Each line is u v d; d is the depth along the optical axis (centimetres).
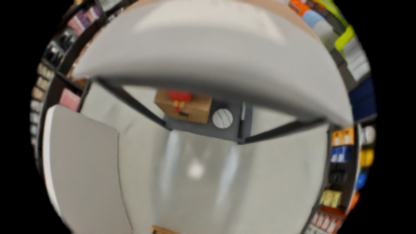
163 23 10.0
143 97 100.7
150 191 78.9
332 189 53.6
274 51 8.7
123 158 85.9
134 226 64.1
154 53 8.5
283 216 65.8
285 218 64.3
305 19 78.7
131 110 97.6
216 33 9.1
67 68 58.8
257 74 8.1
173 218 71.9
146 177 82.3
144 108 45.8
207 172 84.2
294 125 26.6
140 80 18.9
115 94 26.3
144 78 18.0
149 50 8.7
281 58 8.5
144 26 10.2
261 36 9.3
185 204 76.6
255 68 8.0
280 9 15.5
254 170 83.5
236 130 74.6
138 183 80.4
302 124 22.7
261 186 79.3
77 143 36.3
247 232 64.6
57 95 50.6
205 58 8.2
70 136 30.3
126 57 8.7
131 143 89.7
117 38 10.3
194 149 88.8
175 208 75.3
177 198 78.1
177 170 84.6
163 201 76.8
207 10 10.9
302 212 62.0
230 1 13.0
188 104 51.6
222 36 9.0
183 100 50.2
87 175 39.0
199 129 75.0
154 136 91.4
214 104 79.2
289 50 9.0
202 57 8.2
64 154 22.2
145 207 73.8
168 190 79.9
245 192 78.7
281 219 64.8
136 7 15.2
